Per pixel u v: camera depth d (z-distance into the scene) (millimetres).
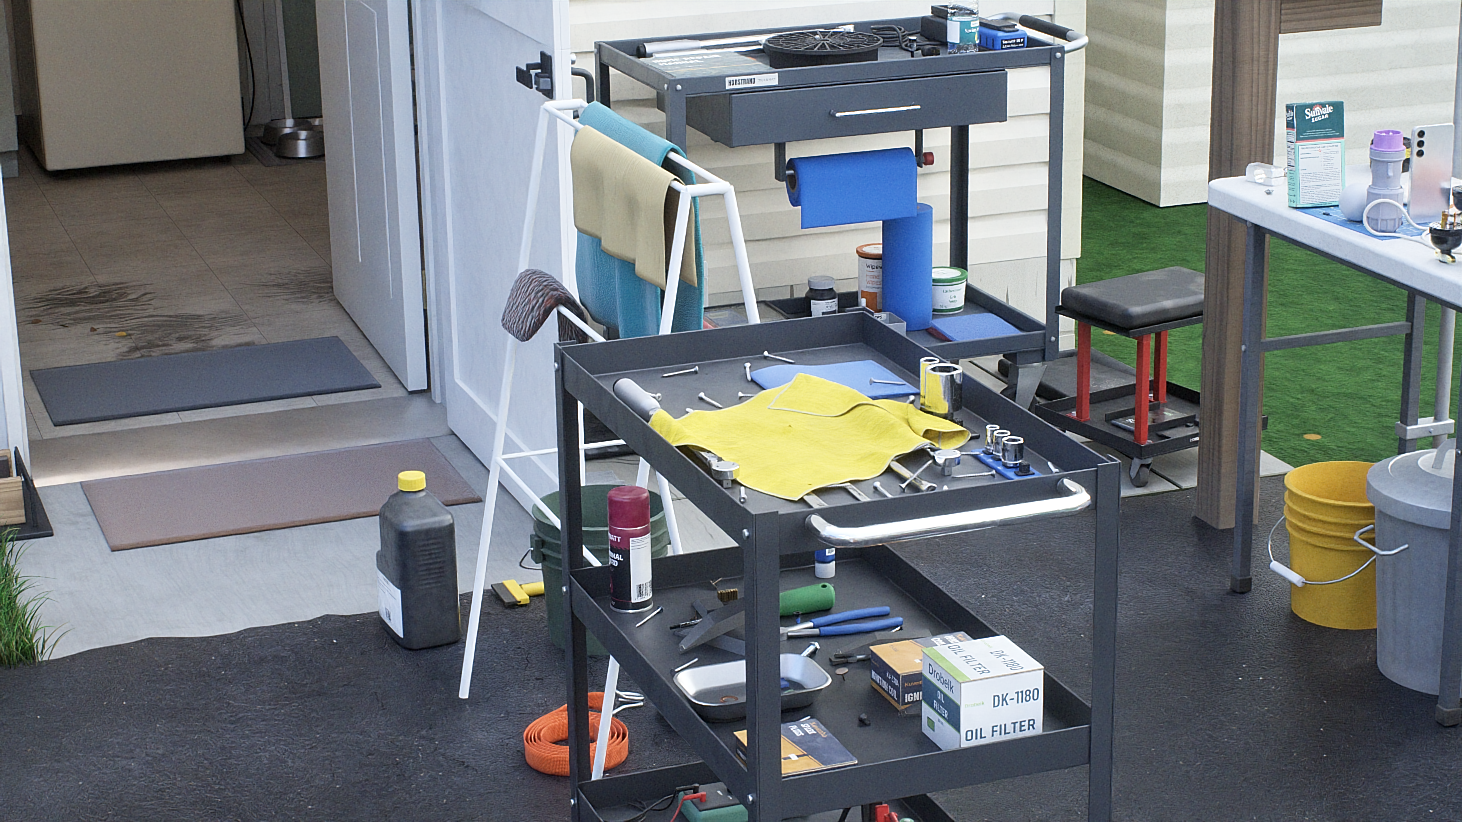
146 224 7834
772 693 2933
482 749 4319
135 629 4837
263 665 4666
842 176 5575
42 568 5142
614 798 3720
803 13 5977
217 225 7807
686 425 3316
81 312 6914
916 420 3270
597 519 4826
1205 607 4848
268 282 7172
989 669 3101
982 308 6085
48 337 6693
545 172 4989
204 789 4195
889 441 3226
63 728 4425
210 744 4355
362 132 6316
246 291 7087
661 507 4748
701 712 3219
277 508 5427
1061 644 4695
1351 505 4648
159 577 5085
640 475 3765
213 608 4929
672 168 3994
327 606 4929
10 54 8867
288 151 8639
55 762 4299
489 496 4412
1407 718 4373
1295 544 4765
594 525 4828
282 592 5000
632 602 3567
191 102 8457
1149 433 5554
